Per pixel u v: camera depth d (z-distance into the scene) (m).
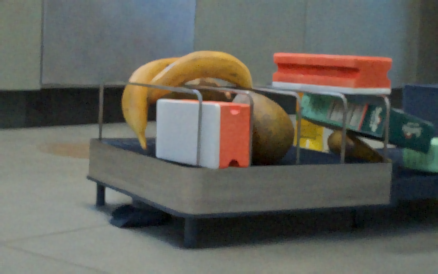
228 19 2.833
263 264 0.930
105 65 2.430
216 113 0.955
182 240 1.029
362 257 0.984
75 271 0.865
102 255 0.937
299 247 1.020
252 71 2.960
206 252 0.973
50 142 1.995
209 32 2.765
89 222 1.109
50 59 2.276
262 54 2.995
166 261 0.923
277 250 0.999
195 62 1.135
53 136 2.128
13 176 1.462
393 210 1.301
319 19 3.252
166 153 1.063
